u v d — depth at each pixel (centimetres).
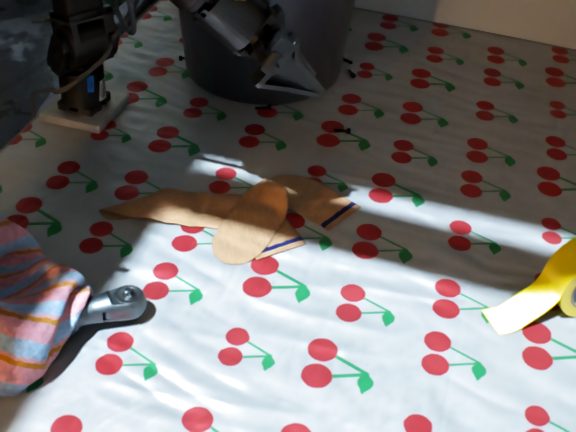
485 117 109.9
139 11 277.6
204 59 107.6
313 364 73.8
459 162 100.9
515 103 113.4
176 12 131.5
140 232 87.3
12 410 67.9
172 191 92.3
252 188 93.7
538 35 129.0
